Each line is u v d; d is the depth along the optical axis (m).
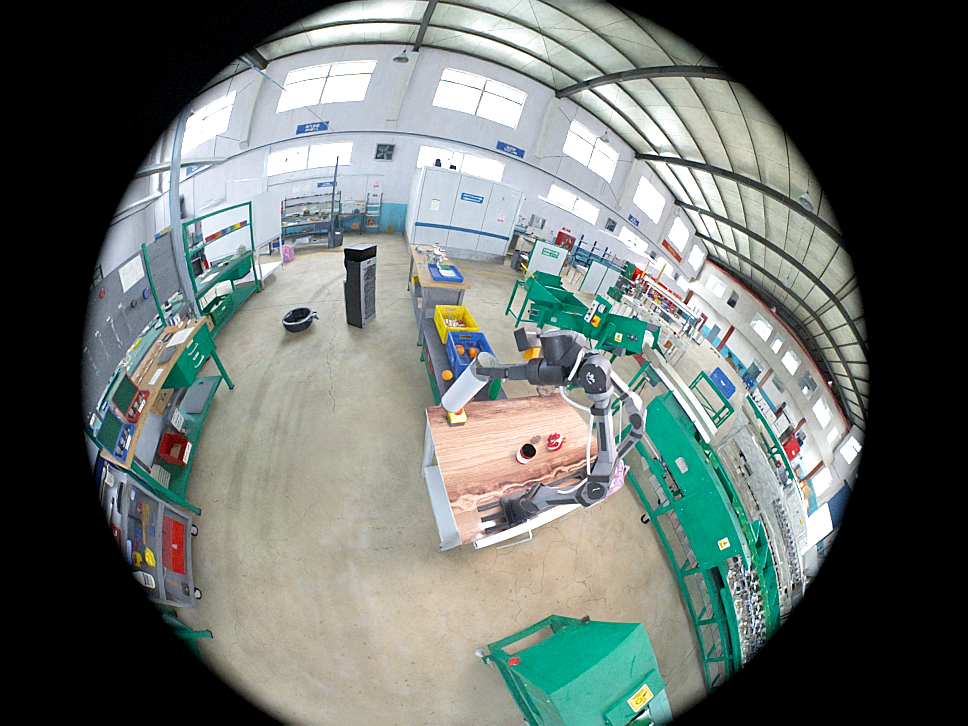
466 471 0.841
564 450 1.016
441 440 0.917
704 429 1.170
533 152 6.133
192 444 0.769
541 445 1.012
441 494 1.259
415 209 4.540
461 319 2.240
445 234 5.282
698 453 1.114
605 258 10.888
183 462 0.607
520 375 0.473
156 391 0.383
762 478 1.281
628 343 1.809
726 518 0.716
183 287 0.829
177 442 0.665
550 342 0.400
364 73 2.004
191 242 2.778
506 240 5.884
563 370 0.415
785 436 4.600
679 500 1.180
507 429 1.039
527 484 0.851
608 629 0.420
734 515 0.690
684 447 1.229
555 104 4.189
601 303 1.951
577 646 0.399
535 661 0.391
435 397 1.896
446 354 1.815
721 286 12.455
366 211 6.168
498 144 5.738
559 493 0.560
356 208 5.964
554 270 5.888
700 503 0.986
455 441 0.930
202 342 0.933
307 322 2.288
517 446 0.981
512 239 9.136
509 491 0.814
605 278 6.602
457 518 0.696
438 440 0.913
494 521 0.713
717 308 12.767
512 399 1.190
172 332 0.649
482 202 4.869
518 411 1.137
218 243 1.698
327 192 5.162
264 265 3.116
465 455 0.892
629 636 0.302
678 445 1.285
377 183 5.801
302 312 2.452
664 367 1.532
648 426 1.580
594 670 0.216
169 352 0.551
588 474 0.423
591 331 2.089
